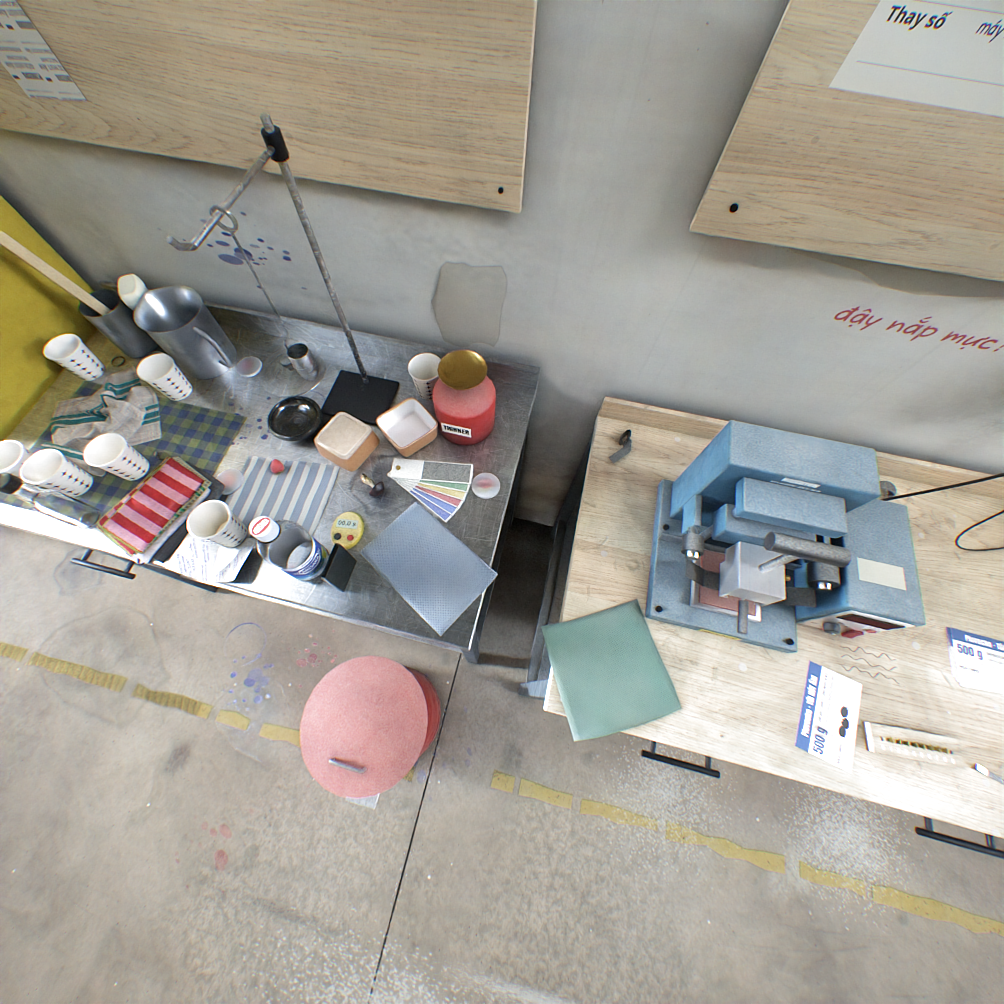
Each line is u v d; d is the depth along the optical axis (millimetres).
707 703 748
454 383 774
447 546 809
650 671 766
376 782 1013
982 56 397
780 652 784
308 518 833
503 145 567
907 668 773
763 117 472
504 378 960
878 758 715
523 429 922
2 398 929
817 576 693
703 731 731
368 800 1234
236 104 603
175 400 949
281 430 895
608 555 858
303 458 890
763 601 708
